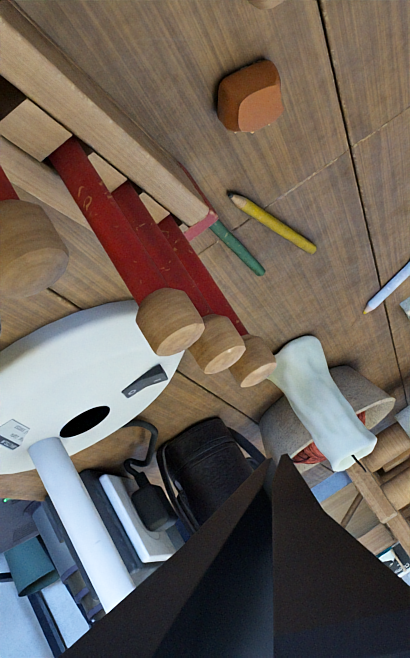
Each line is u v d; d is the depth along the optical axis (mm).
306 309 661
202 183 408
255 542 157
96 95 279
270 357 320
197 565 140
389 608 105
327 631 105
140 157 300
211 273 504
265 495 168
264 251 519
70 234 383
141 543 682
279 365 706
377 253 638
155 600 132
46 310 432
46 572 3153
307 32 350
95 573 467
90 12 276
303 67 370
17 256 163
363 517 2640
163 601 131
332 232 553
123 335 462
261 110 350
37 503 2287
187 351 596
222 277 518
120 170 301
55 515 696
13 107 245
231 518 155
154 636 121
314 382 695
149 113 338
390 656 99
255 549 157
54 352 441
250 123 354
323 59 373
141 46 302
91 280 430
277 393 839
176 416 717
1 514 2228
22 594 3266
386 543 1289
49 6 265
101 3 275
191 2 297
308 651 104
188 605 128
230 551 146
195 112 355
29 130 256
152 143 334
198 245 463
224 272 513
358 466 1028
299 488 157
